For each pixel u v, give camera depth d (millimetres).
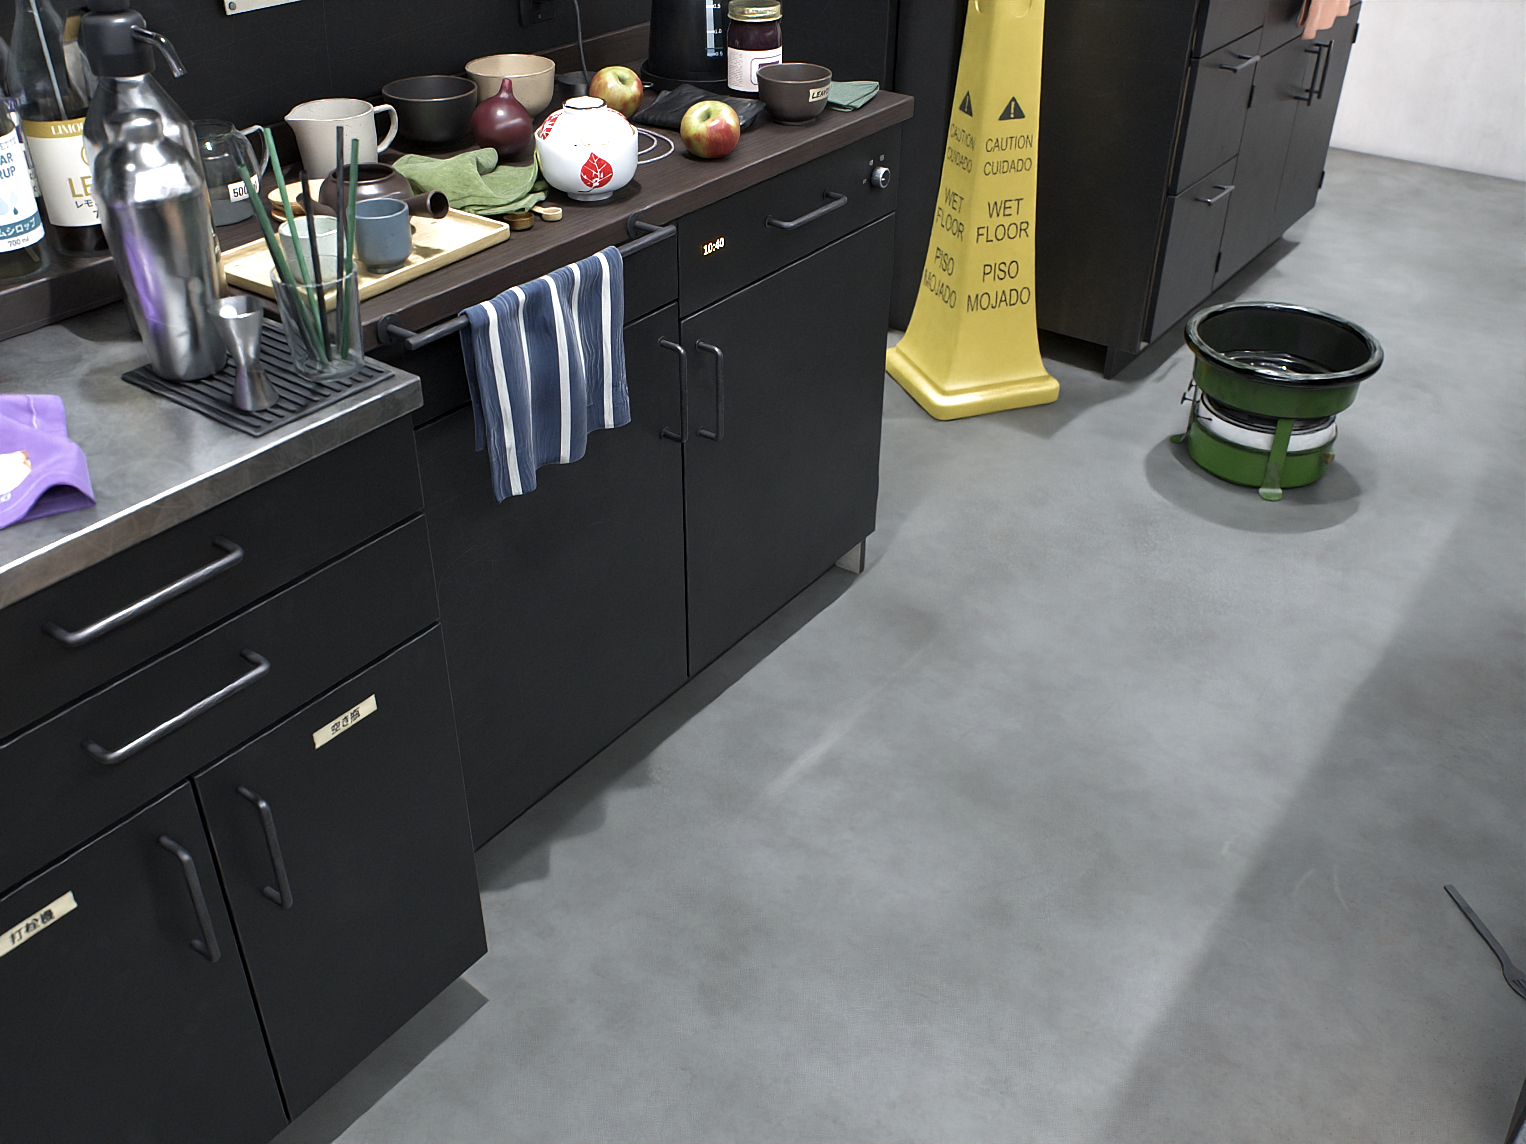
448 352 1477
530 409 1509
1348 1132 1582
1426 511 2728
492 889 1876
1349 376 2613
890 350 3225
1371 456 2912
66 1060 1205
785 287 1970
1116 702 2223
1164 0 2759
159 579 1119
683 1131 1574
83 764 1118
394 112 1731
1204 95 2880
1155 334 3137
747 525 2102
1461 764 2108
